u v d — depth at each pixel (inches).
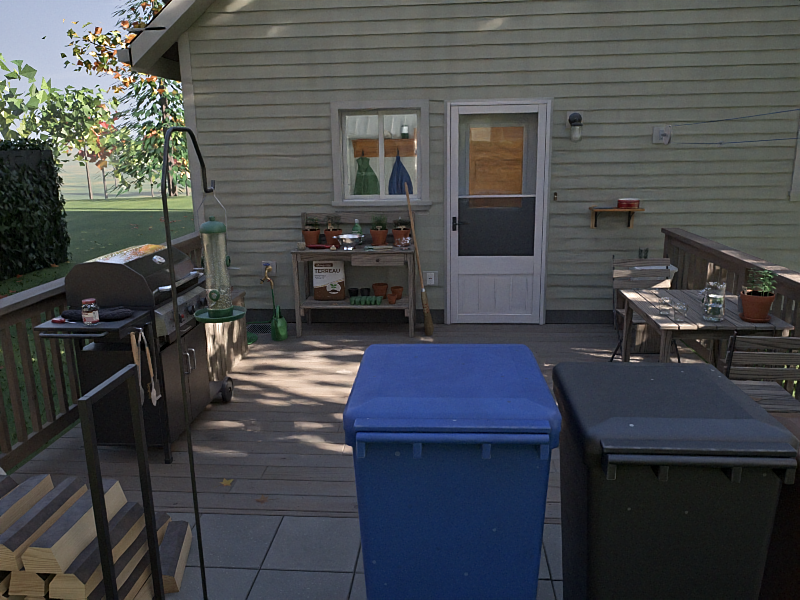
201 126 237.24
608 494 69.03
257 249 246.52
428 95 228.05
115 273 131.34
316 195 239.92
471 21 221.24
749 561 69.67
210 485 131.59
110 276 131.58
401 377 77.29
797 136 221.12
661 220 231.64
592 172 229.60
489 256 237.95
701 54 217.80
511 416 67.64
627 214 232.33
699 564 70.28
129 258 136.61
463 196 233.57
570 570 84.79
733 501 68.02
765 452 63.96
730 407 71.69
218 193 242.92
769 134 222.04
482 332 234.18
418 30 223.13
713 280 184.57
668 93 221.26
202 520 119.32
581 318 242.71
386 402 70.33
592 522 70.46
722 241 231.74
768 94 219.03
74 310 126.77
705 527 69.07
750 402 73.76
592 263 237.55
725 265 176.39
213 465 139.88
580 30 219.12
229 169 240.40
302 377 192.08
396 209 237.93
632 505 69.13
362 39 225.54
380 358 84.67
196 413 153.63
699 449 64.52
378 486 70.92
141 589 85.02
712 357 170.99
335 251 223.52
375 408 69.30
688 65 218.64
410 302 226.09
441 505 71.05
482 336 229.52
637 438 66.78
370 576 74.11
